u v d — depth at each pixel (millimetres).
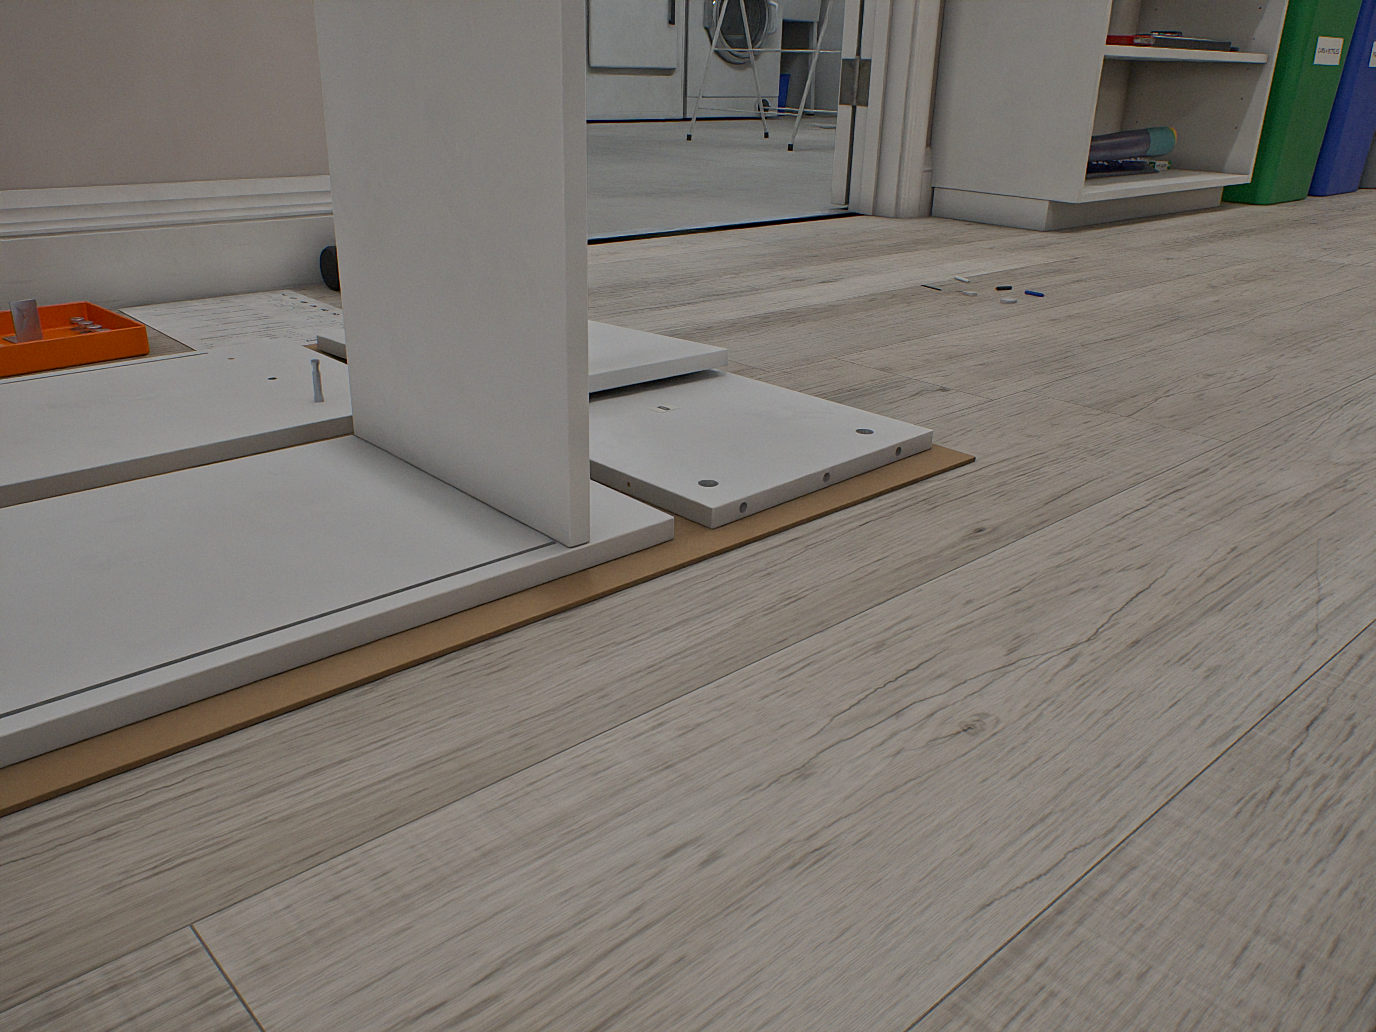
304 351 1082
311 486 748
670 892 422
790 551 719
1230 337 1340
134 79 1281
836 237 2025
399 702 540
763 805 473
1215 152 2639
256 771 485
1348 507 819
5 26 1183
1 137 1210
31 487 749
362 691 548
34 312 1139
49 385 952
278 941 393
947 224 2233
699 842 449
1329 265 1874
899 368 1161
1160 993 382
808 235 2040
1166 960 396
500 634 605
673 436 868
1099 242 2055
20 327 1132
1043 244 2012
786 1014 369
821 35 3914
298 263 1461
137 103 1290
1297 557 731
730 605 645
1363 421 1026
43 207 1250
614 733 520
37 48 1208
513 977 381
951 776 495
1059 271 1747
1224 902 425
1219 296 1586
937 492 826
